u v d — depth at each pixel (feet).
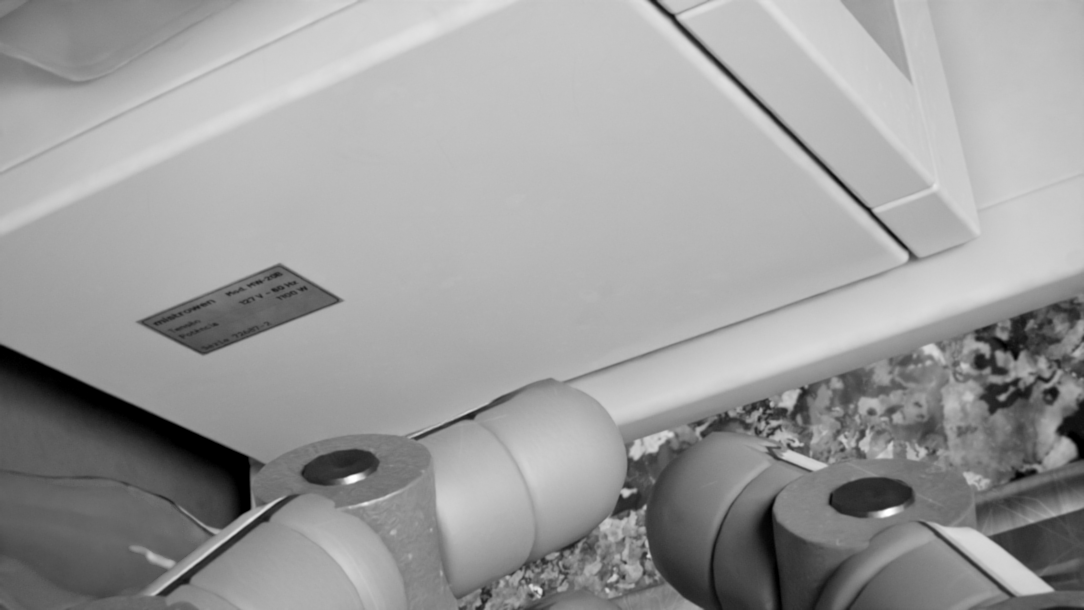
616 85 2.027
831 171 2.267
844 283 2.489
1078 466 2.145
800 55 2.008
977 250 2.468
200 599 0.490
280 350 2.504
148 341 2.445
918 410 2.289
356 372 2.584
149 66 2.117
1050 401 2.203
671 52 1.981
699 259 2.391
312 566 0.514
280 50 2.011
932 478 0.581
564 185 2.200
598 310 2.489
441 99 2.018
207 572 0.501
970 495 0.567
